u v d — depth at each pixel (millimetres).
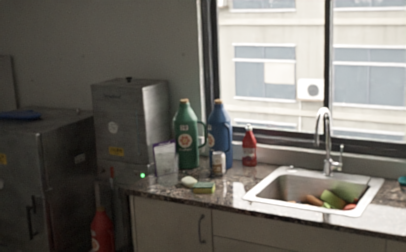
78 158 3335
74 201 3336
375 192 2586
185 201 2618
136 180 3171
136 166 3147
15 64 3816
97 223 3193
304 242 2416
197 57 3131
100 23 3396
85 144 3381
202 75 3168
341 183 2765
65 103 3680
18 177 3184
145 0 3207
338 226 2280
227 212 2569
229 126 2947
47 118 3389
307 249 2417
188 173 2959
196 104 3204
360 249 2301
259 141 3112
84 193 3409
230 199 2584
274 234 2478
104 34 3401
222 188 2725
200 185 2684
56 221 3216
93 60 3487
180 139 2987
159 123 3172
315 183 2830
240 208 2483
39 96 3778
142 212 2811
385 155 2795
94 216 3509
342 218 2331
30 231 3152
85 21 3447
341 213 2371
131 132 3109
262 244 2520
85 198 3421
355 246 2308
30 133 3069
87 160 3409
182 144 2991
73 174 3309
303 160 2968
